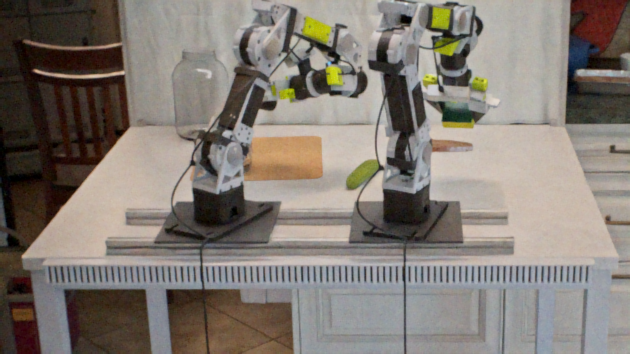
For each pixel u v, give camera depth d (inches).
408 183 90.02
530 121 122.46
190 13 118.66
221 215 89.75
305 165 109.29
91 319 159.77
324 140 117.14
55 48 149.07
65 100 210.49
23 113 208.46
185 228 89.28
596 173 131.62
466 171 107.69
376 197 101.07
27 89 152.80
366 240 87.85
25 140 210.22
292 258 88.59
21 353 138.02
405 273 86.29
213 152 88.54
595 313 90.54
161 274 87.89
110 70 235.68
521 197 100.93
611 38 149.14
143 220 94.90
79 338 154.34
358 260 88.12
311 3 117.96
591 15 147.67
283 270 87.80
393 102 87.52
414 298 137.59
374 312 138.31
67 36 206.80
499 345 139.77
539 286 89.73
